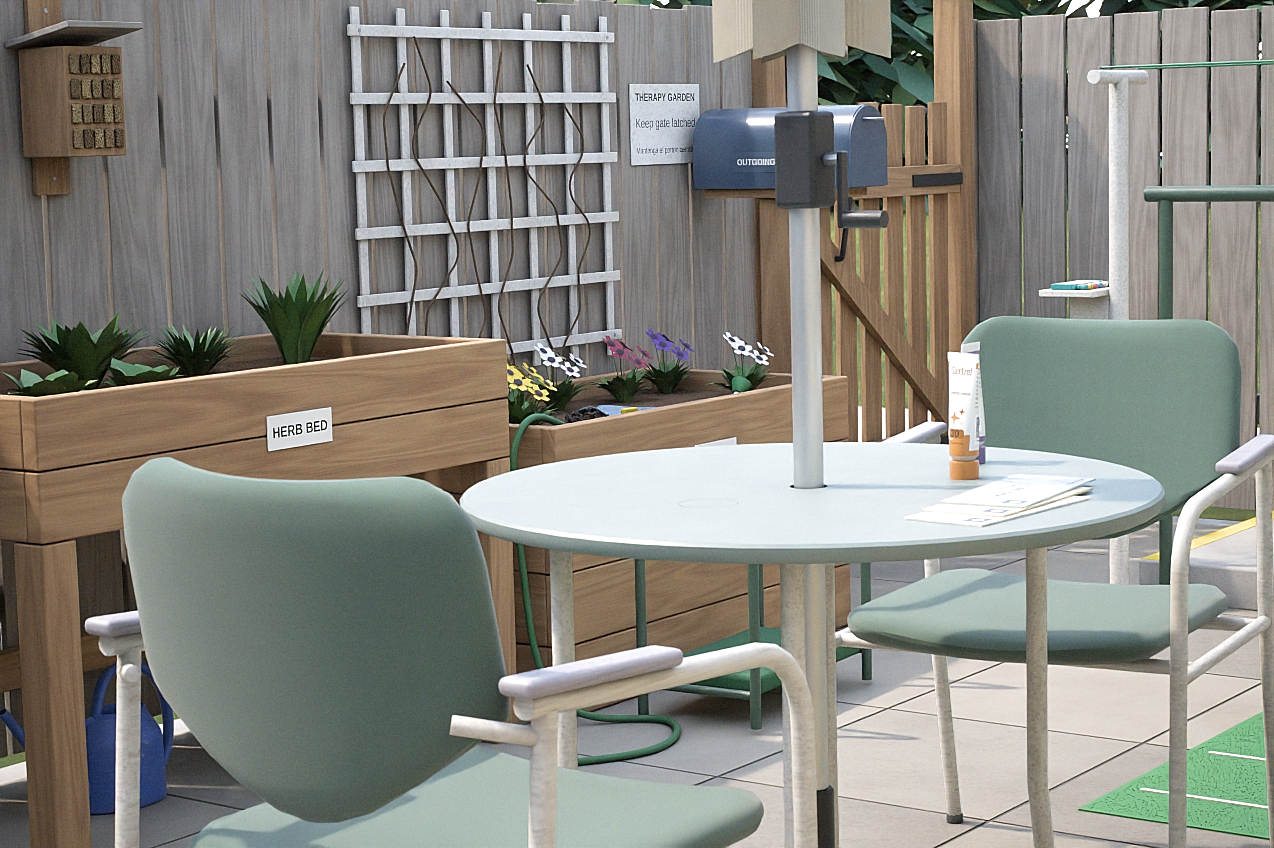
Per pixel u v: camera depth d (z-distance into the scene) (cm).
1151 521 382.2
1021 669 531.0
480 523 291.8
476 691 223.1
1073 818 416.2
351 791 232.1
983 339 394.9
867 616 358.3
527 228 574.6
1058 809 421.9
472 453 465.7
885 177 607.2
